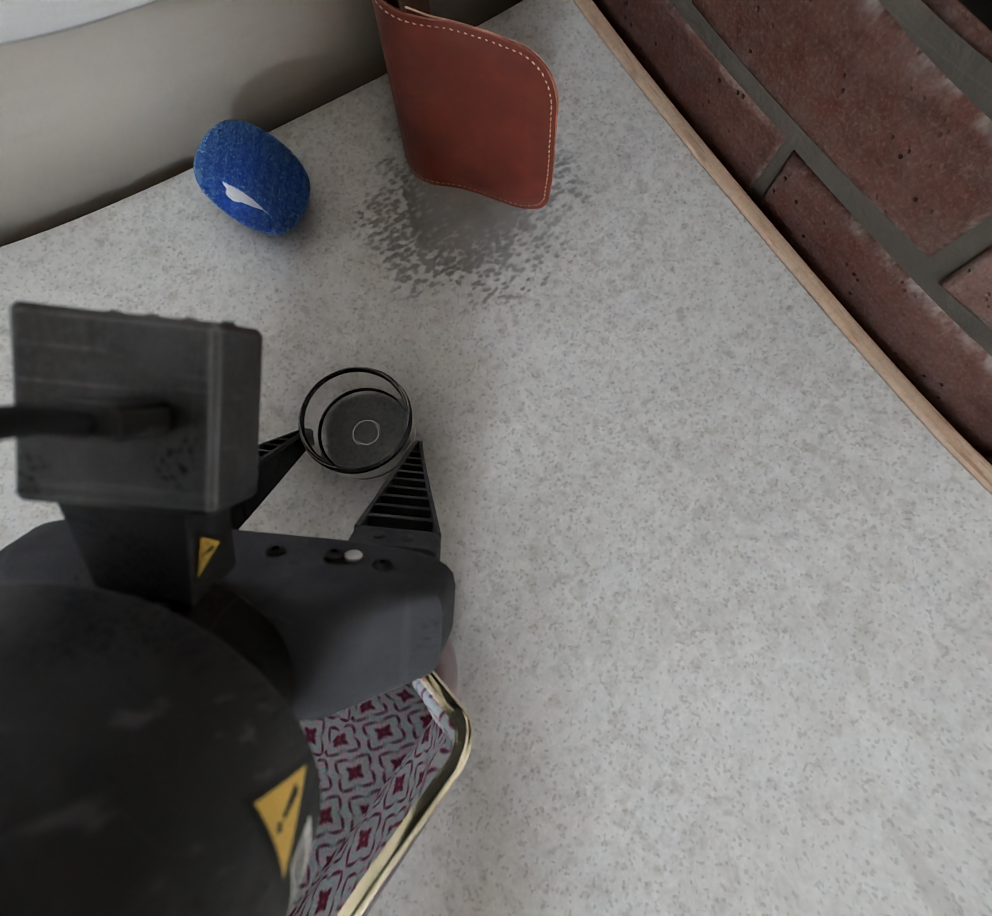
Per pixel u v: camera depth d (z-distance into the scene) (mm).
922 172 305
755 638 315
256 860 106
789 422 343
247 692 117
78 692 98
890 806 296
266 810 110
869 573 322
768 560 325
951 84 284
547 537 330
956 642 313
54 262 378
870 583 321
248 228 382
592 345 358
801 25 321
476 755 304
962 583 320
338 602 167
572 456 341
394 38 295
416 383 354
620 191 384
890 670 310
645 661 313
